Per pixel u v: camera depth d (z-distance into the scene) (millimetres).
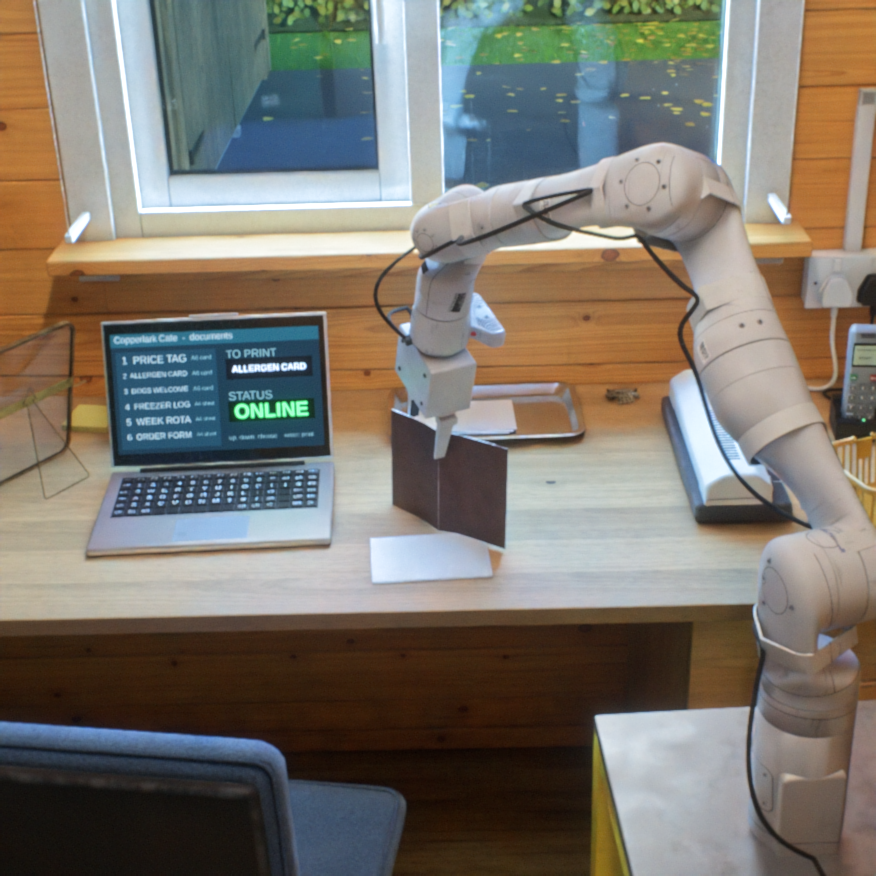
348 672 2627
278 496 2025
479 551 1893
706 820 1447
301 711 2667
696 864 1393
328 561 1888
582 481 2064
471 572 1847
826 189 2218
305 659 2615
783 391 1340
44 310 2315
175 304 2309
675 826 1441
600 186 1460
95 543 1923
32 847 1356
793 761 1354
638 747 1552
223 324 2081
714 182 1434
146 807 1305
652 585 1813
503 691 2644
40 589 1848
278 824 1334
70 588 1848
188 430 2101
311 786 1914
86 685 2643
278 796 1317
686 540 1909
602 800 1616
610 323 2319
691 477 1994
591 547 1900
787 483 1365
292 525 1951
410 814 2536
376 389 2374
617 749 1550
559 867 2409
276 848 1352
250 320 2081
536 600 1790
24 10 2106
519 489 2048
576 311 2310
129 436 2099
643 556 1876
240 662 2619
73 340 2085
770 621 1319
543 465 2112
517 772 2629
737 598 1781
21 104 2167
